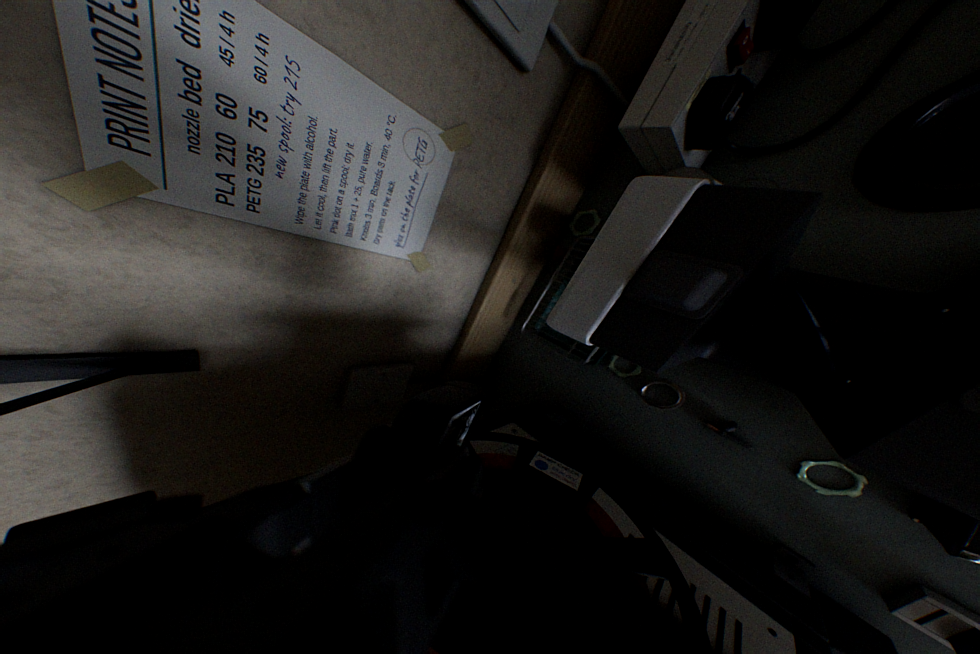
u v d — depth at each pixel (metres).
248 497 0.068
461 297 0.400
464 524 0.059
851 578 0.259
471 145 0.276
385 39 0.196
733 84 0.208
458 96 0.244
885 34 0.222
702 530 0.292
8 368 0.181
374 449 0.099
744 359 0.260
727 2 0.199
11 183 0.147
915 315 0.124
